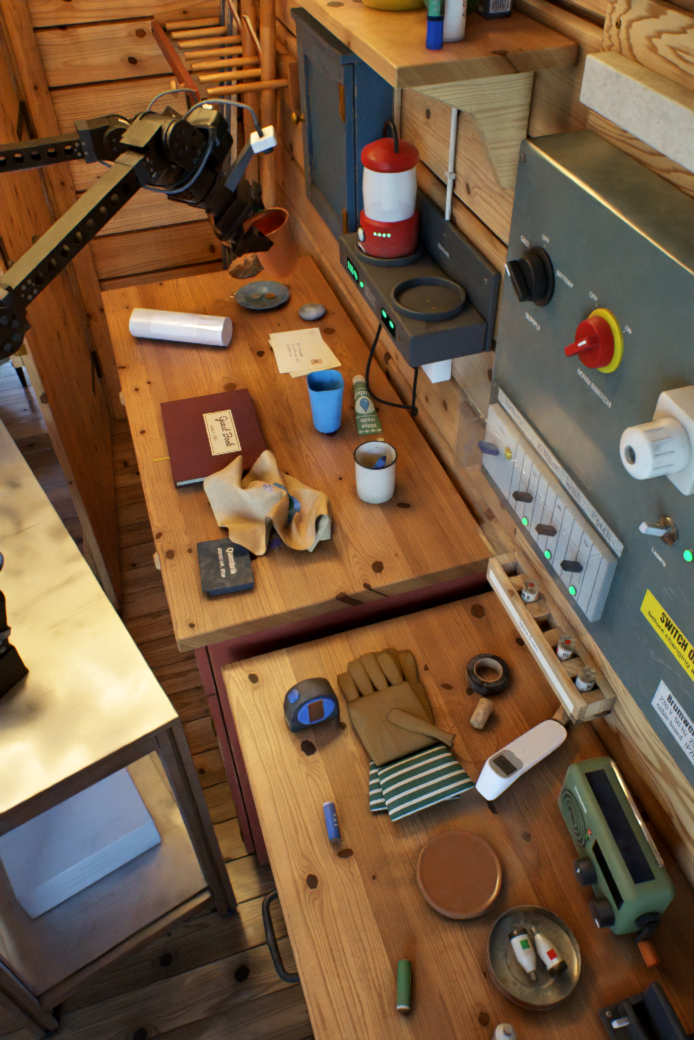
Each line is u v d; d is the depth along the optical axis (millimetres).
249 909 1723
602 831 907
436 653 1208
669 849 995
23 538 1455
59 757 1148
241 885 1759
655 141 659
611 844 896
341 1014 876
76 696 1218
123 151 1378
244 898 1739
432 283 1181
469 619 1251
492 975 893
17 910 1586
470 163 1076
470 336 1114
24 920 1572
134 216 2474
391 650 1206
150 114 1165
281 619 1203
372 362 1643
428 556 1265
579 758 1083
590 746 1095
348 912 950
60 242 1057
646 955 888
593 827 918
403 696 1126
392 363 1616
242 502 1300
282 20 1784
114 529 2461
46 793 1120
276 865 991
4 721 1191
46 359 1837
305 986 896
